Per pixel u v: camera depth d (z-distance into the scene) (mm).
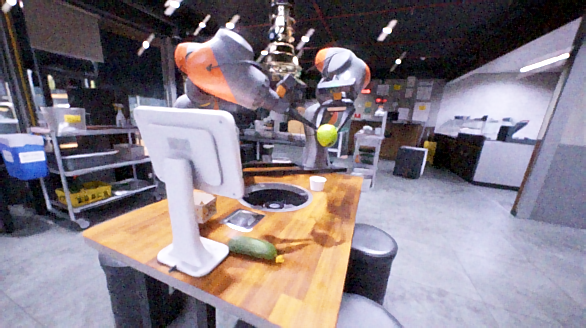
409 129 5667
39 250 1572
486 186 3877
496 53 3721
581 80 2192
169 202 497
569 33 3215
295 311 428
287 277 516
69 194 1797
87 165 1860
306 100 8034
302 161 1524
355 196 1079
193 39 4529
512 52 3328
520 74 5661
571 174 2375
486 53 4085
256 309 428
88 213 2138
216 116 409
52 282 1302
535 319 1243
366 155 4441
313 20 3727
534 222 2531
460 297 1369
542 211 2541
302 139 1822
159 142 498
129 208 2291
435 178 4280
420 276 1535
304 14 3525
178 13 3652
